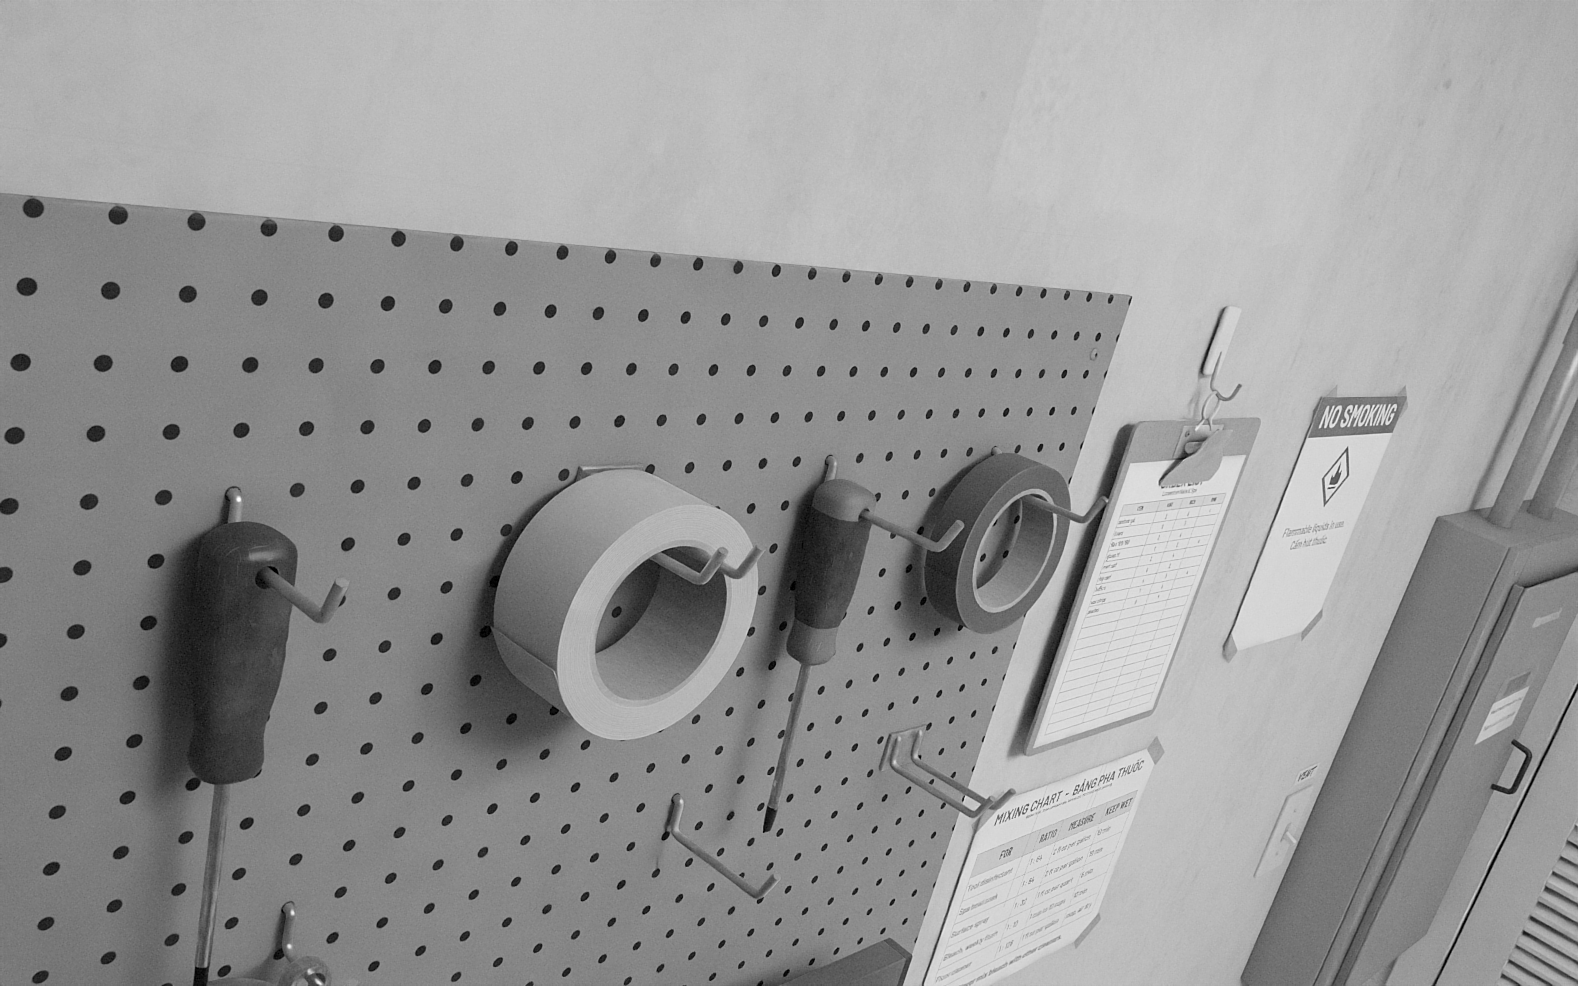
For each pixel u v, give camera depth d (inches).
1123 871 54.50
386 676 24.05
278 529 21.44
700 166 25.57
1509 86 49.93
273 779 23.27
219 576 19.84
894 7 27.36
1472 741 67.04
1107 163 34.51
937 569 33.12
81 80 17.92
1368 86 42.45
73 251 17.79
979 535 32.76
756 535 29.40
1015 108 31.18
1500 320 59.26
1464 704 64.70
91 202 17.76
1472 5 45.20
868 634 33.82
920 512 33.27
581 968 31.22
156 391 19.26
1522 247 57.54
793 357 27.98
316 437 21.26
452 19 21.09
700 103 24.99
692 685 26.07
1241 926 68.48
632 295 24.45
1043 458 36.17
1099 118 33.53
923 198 30.24
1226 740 56.61
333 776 24.13
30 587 19.14
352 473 21.96
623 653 26.71
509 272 22.48
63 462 18.77
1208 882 62.25
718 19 24.52
